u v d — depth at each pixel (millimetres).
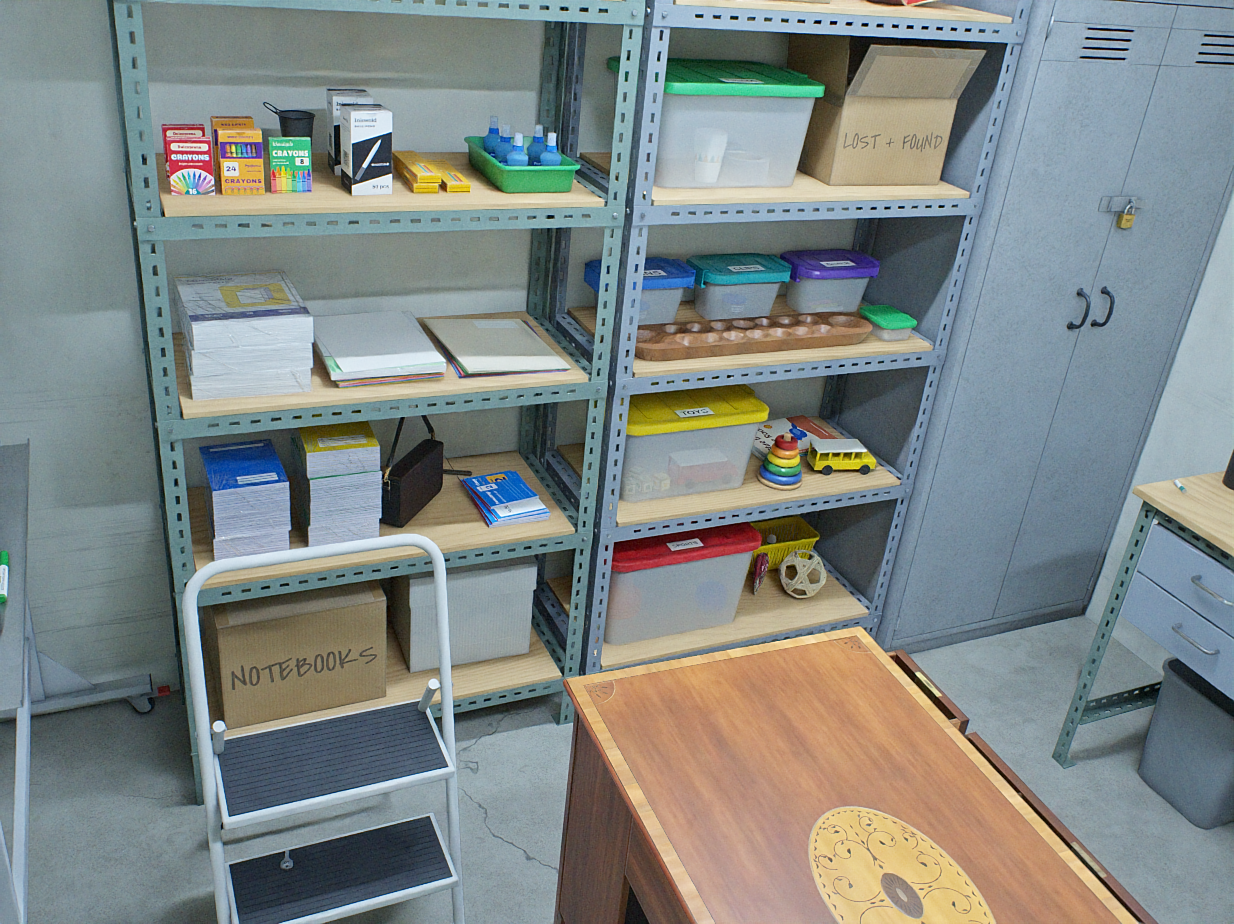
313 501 2330
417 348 2334
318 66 2282
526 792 2623
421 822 2210
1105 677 3241
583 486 2520
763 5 2165
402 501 2467
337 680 2541
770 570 3269
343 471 2335
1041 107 2512
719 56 2632
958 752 1740
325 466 2314
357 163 2058
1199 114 2721
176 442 2087
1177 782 2758
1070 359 2939
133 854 2358
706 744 1701
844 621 3099
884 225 2959
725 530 2925
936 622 3215
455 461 2798
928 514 2987
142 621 2693
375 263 2521
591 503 2552
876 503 3124
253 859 2092
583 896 1880
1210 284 2994
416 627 2650
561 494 2726
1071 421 3052
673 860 1494
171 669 2785
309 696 2527
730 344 2548
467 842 2473
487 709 2865
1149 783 2842
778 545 3211
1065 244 2737
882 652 1952
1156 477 3219
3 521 2036
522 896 2358
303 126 2148
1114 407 3099
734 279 2692
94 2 2073
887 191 2522
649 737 1703
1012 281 2721
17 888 1922
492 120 2480
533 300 2702
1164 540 2512
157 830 2420
